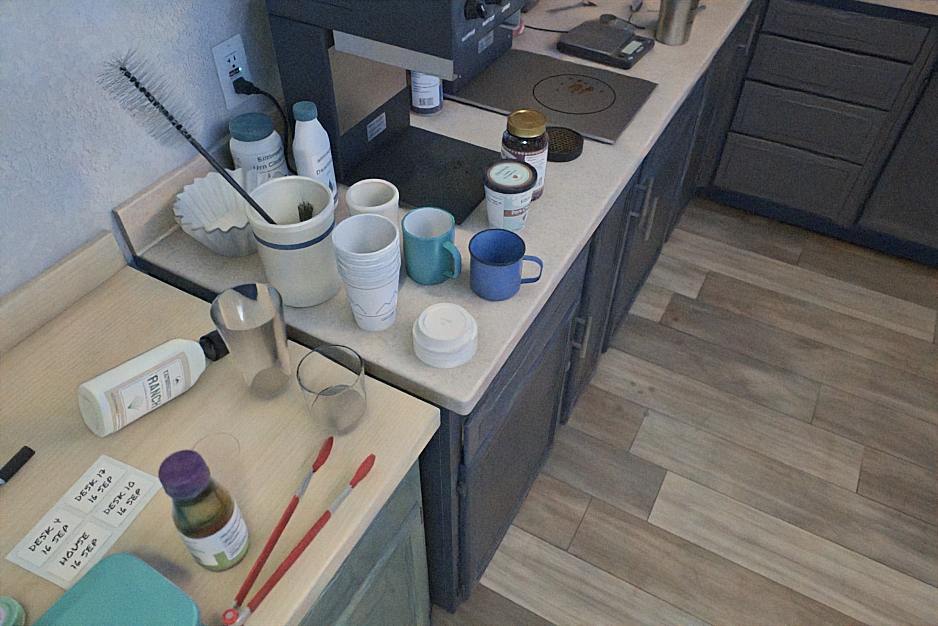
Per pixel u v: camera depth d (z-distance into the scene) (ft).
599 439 6.496
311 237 3.164
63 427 2.940
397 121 4.458
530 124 3.797
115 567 2.270
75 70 3.108
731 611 5.371
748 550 5.729
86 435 2.912
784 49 7.347
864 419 6.695
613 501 6.037
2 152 2.950
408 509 3.374
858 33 6.912
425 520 4.178
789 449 6.442
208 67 3.767
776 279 8.126
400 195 4.051
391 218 3.600
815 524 5.902
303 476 2.783
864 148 7.582
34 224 3.195
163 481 2.131
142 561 2.294
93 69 3.182
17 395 3.058
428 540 4.353
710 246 8.548
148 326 3.366
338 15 3.381
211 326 3.371
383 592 3.564
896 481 6.209
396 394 3.085
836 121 7.540
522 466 5.134
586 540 5.776
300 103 3.586
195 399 3.053
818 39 7.129
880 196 7.816
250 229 3.532
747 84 7.764
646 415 6.701
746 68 7.717
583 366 5.986
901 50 6.831
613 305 6.232
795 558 5.684
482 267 3.352
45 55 2.966
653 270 8.218
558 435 6.524
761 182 8.407
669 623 5.301
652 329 7.525
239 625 2.327
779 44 7.341
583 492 6.097
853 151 7.651
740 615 5.350
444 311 3.230
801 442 6.499
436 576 4.685
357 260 2.954
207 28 3.669
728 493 6.105
